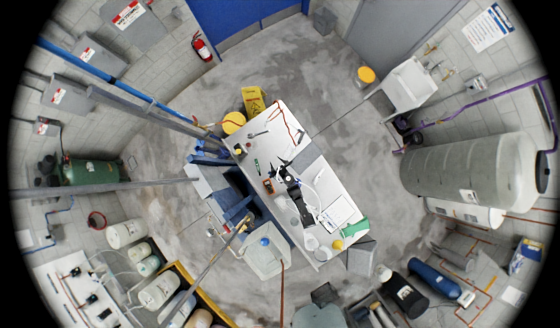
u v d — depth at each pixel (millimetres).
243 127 1449
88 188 266
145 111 536
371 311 2006
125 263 1751
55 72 668
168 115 2371
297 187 936
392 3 1266
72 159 1306
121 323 1072
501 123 941
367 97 2248
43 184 880
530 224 806
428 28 1139
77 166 1333
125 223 1895
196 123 908
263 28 2404
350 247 1635
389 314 1754
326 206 1420
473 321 789
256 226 1783
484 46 741
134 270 1819
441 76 1376
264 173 1432
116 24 797
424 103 1850
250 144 1418
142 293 1510
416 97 1801
